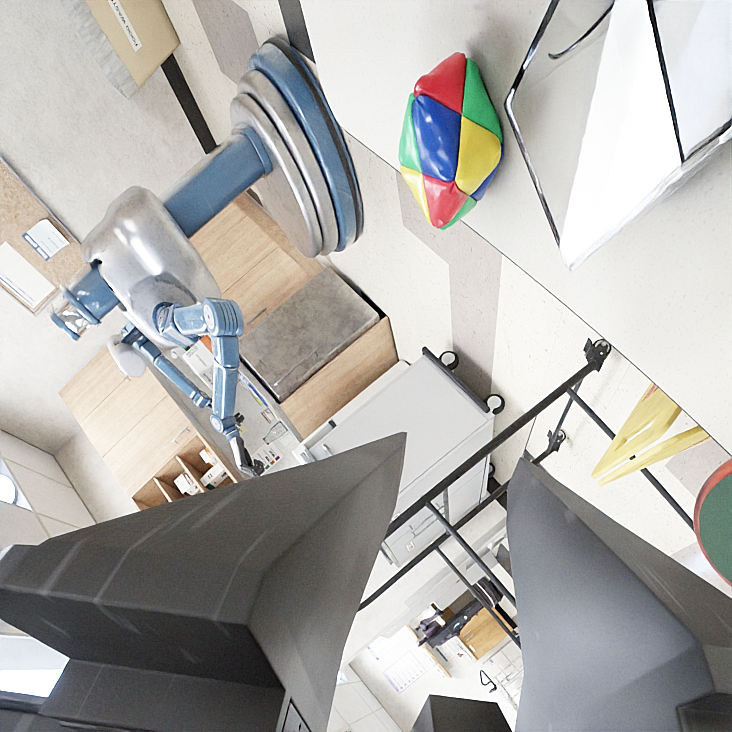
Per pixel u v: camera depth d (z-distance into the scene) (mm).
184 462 2404
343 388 2207
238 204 2216
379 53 241
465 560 2478
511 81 194
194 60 1571
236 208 2140
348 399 2310
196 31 1400
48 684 1572
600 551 56
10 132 1558
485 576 5030
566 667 67
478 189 243
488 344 1471
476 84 200
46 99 1551
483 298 1294
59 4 1381
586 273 249
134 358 1466
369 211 1422
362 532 65
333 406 2276
